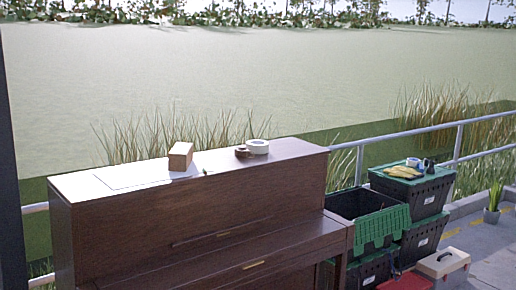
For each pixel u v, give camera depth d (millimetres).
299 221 2651
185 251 2277
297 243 2399
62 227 2014
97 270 2022
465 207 4934
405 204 3336
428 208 3643
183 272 2098
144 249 2138
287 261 2377
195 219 2271
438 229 3774
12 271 2147
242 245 2355
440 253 3692
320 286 3380
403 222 3324
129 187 2037
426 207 3617
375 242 3153
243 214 2453
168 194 2143
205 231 2326
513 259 4118
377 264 3334
